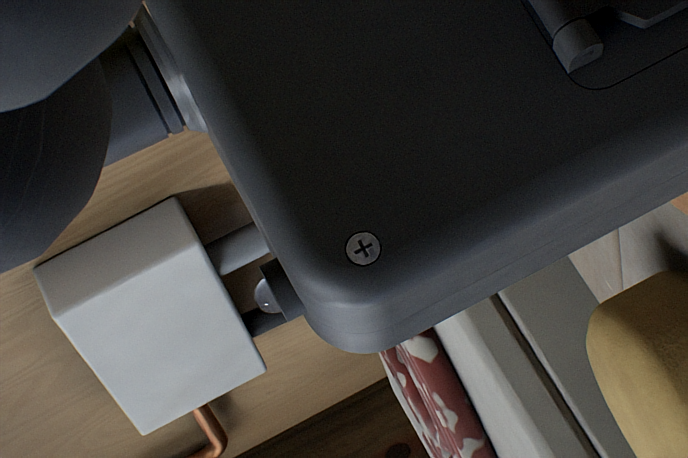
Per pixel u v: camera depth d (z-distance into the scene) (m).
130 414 1.249
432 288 0.186
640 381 0.390
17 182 0.053
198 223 1.181
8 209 0.053
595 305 0.635
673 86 0.182
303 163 0.183
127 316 1.142
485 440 0.748
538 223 0.183
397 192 0.181
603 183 0.182
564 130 0.181
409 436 1.491
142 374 1.212
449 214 0.179
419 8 0.188
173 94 0.197
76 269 1.120
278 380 1.418
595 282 0.528
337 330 0.193
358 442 1.498
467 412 0.741
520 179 0.180
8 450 1.305
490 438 0.746
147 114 0.197
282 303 0.190
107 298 1.114
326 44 0.187
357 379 1.484
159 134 0.201
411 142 0.182
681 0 0.181
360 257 0.179
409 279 0.179
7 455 1.310
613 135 0.181
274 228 0.182
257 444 1.494
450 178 0.181
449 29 0.186
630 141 0.181
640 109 0.182
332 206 0.181
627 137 0.181
